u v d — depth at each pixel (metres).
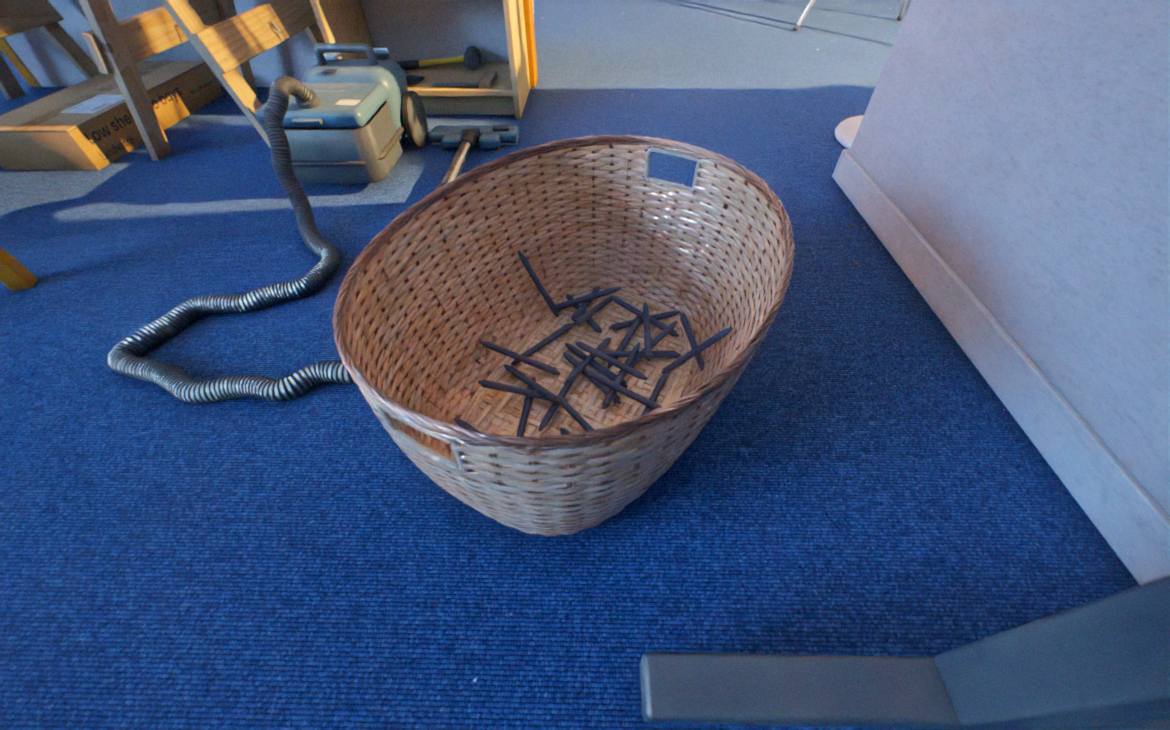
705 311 0.824
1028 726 0.365
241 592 0.540
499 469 0.382
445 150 1.377
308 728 0.454
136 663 0.492
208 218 1.115
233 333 0.840
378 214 1.125
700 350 0.708
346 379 0.735
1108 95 0.590
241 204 1.161
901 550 0.570
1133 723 0.377
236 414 0.715
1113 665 0.266
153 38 1.267
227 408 0.723
